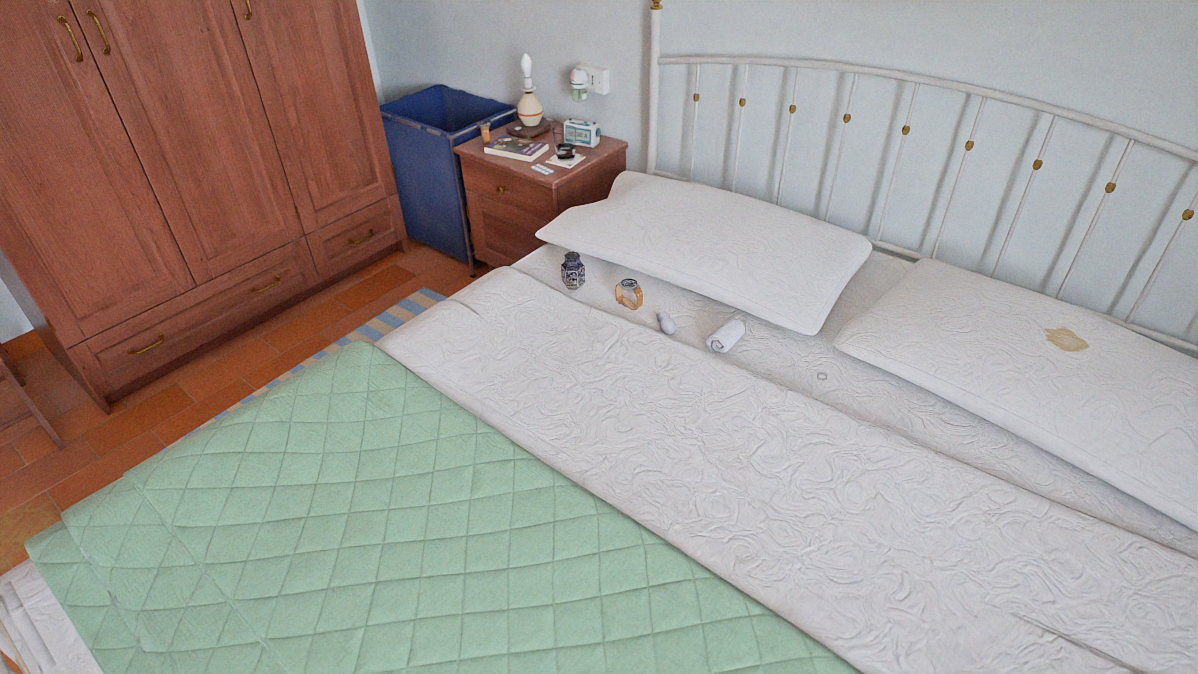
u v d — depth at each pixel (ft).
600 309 5.285
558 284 5.695
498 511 3.822
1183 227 4.586
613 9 6.834
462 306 5.296
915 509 3.800
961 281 5.046
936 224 5.859
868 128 5.818
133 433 6.710
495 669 3.131
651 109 6.897
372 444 4.218
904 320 4.738
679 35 6.515
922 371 4.430
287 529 3.760
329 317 8.153
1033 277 5.560
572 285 5.569
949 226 5.795
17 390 6.476
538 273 5.832
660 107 7.076
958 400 4.289
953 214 5.723
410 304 8.295
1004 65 4.941
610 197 6.261
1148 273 5.009
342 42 7.325
